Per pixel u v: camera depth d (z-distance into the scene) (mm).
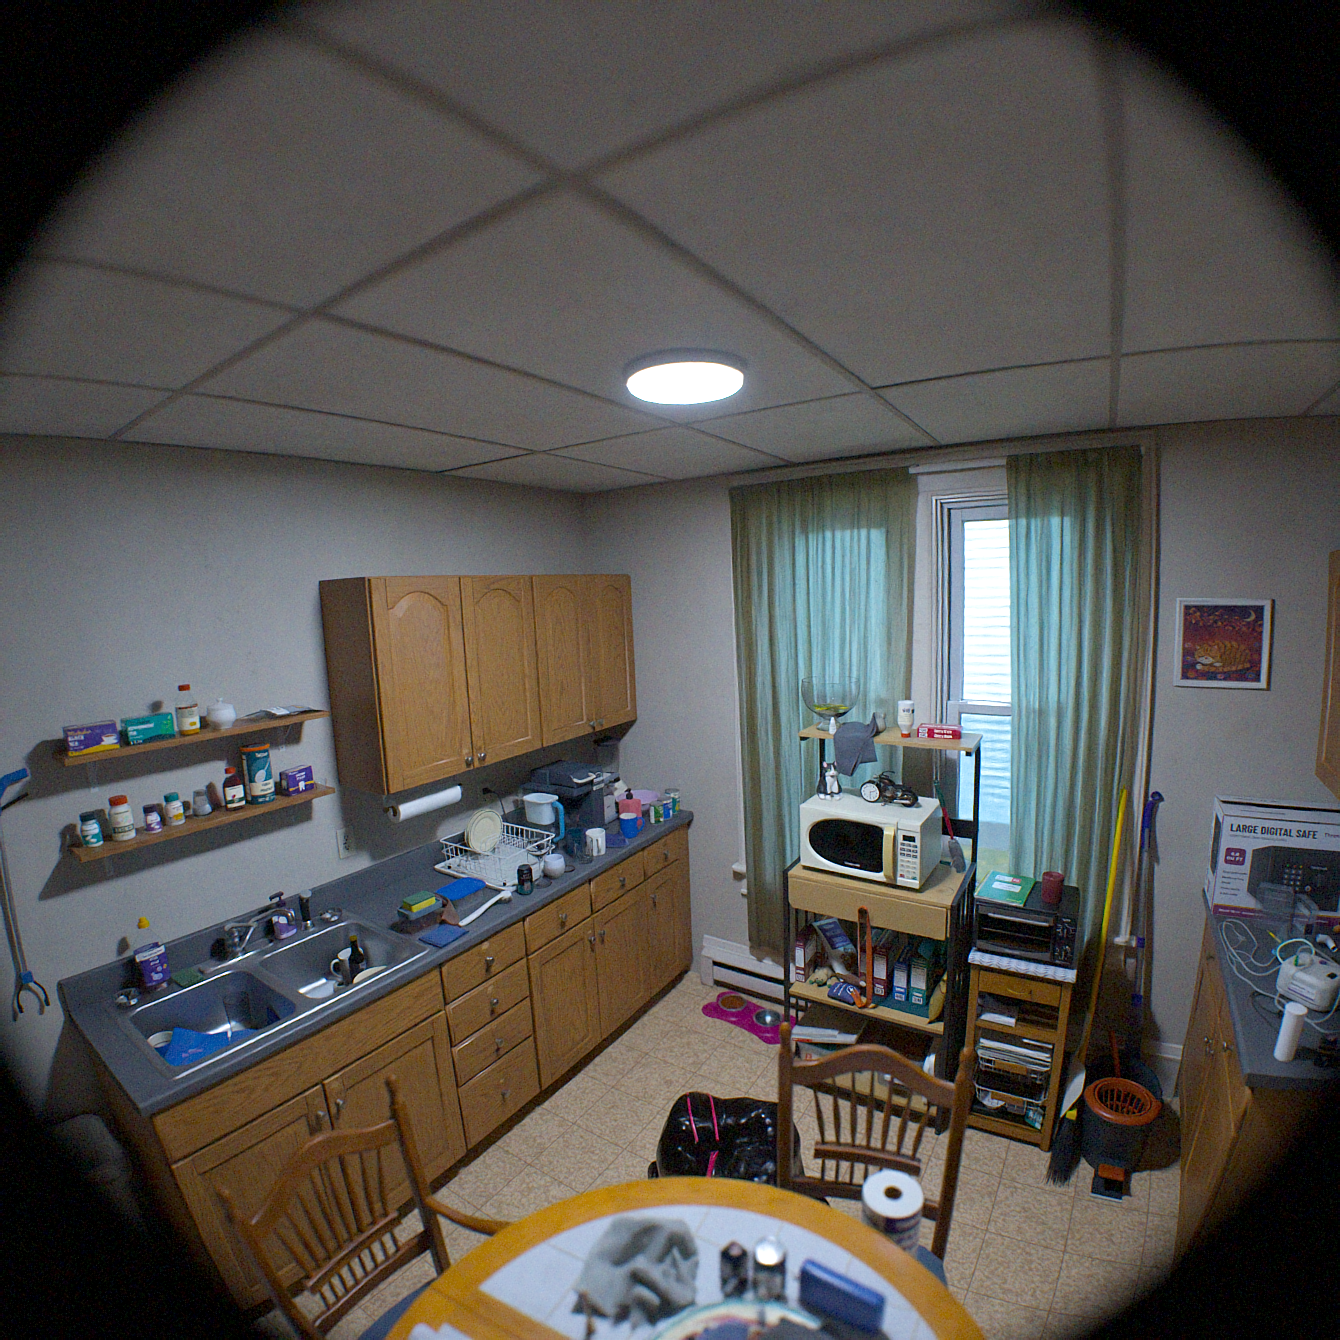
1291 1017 1327
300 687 2350
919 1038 2561
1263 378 1578
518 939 2441
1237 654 2134
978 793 2534
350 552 2494
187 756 2029
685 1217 1302
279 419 1794
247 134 631
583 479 3129
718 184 828
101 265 831
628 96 646
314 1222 1223
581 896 2734
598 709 3255
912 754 2797
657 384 1559
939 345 1460
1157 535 2238
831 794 2625
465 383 1619
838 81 621
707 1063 2855
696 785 3423
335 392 1604
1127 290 1121
